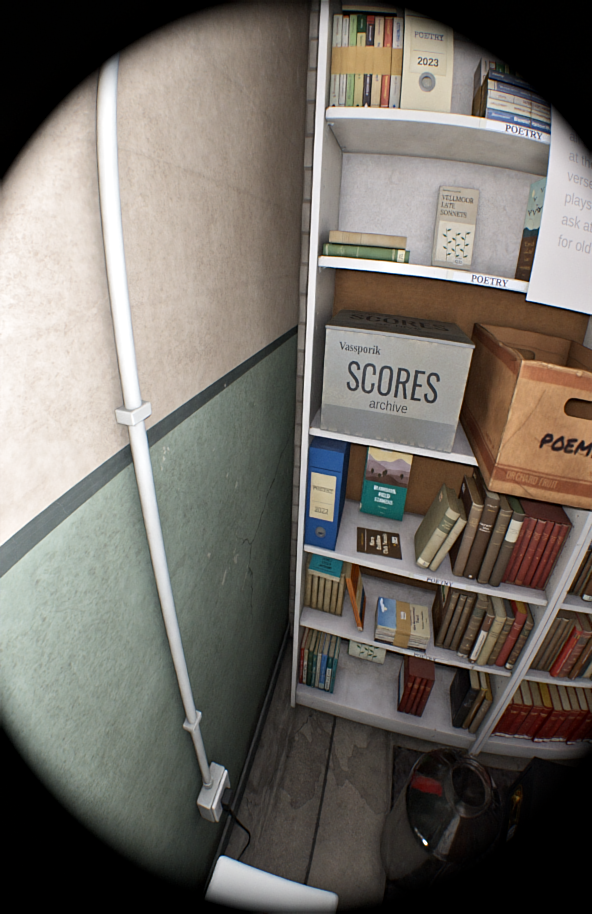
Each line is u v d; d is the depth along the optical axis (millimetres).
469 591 1016
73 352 299
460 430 935
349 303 1011
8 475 248
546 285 626
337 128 684
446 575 978
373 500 1174
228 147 510
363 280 977
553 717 1091
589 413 765
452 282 917
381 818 1072
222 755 874
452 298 932
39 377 267
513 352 636
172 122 372
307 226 976
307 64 807
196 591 620
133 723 455
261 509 958
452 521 910
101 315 326
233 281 606
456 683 1296
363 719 1334
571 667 982
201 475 585
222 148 494
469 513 906
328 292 918
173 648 525
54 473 295
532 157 643
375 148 796
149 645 483
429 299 950
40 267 250
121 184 318
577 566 828
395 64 582
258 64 550
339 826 1051
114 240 301
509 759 1211
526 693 1144
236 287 621
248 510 850
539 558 899
